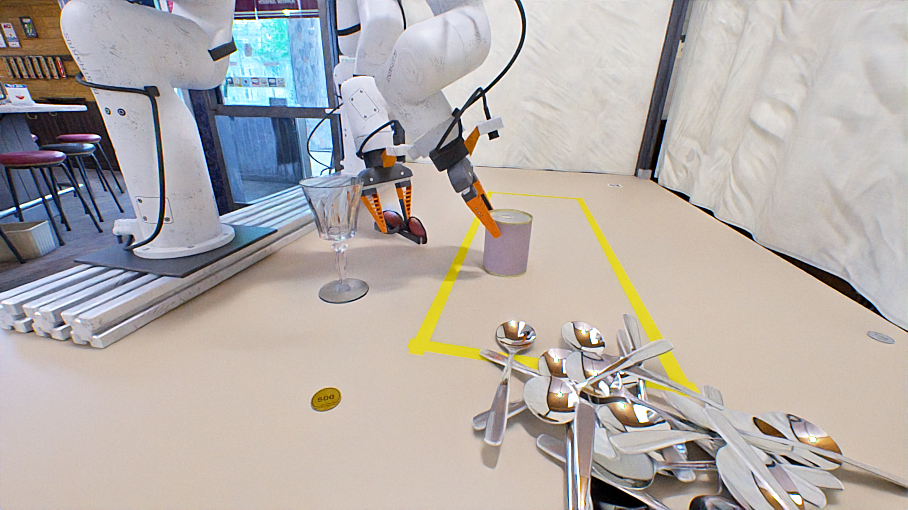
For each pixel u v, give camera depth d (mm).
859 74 537
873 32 520
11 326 388
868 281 504
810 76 644
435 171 1392
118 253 480
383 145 630
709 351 382
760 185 749
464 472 250
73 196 3546
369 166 645
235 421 285
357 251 619
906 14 482
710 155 934
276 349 369
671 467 241
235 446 264
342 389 319
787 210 644
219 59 493
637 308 461
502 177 1305
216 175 2890
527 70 1374
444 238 690
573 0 1260
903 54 484
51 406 295
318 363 351
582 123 1396
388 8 648
